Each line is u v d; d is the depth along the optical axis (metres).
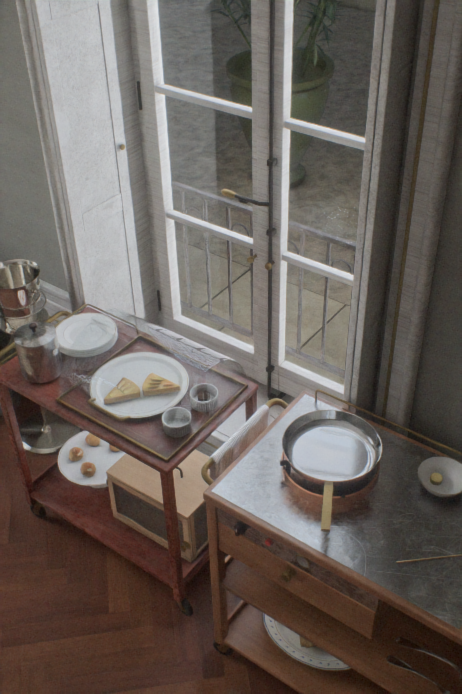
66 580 2.992
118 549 2.886
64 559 3.064
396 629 2.316
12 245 3.335
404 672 2.215
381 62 1.821
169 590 2.948
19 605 2.914
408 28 1.823
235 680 2.675
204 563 2.842
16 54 2.701
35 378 2.668
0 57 2.759
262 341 3.133
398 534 2.092
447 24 1.760
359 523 2.122
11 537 3.150
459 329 2.197
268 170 2.673
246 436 2.430
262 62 2.463
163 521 2.950
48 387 2.673
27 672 2.714
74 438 3.168
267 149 2.626
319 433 2.304
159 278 3.336
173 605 2.899
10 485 3.357
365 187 2.014
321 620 2.344
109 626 2.840
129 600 2.921
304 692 2.496
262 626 2.675
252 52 2.482
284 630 2.651
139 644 2.784
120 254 3.101
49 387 2.673
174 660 2.735
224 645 2.692
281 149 2.609
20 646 2.789
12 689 2.669
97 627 2.838
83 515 3.008
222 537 2.298
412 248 2.121
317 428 2.318
